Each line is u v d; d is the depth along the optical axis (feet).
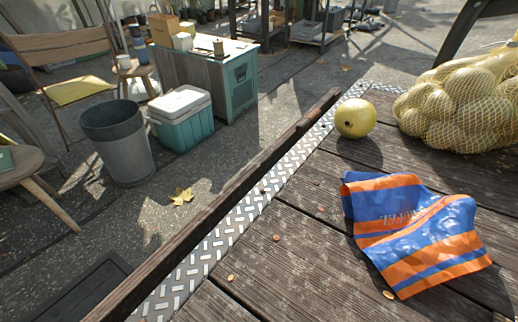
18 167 3.880
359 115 1.738
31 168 3.878
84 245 4.445
